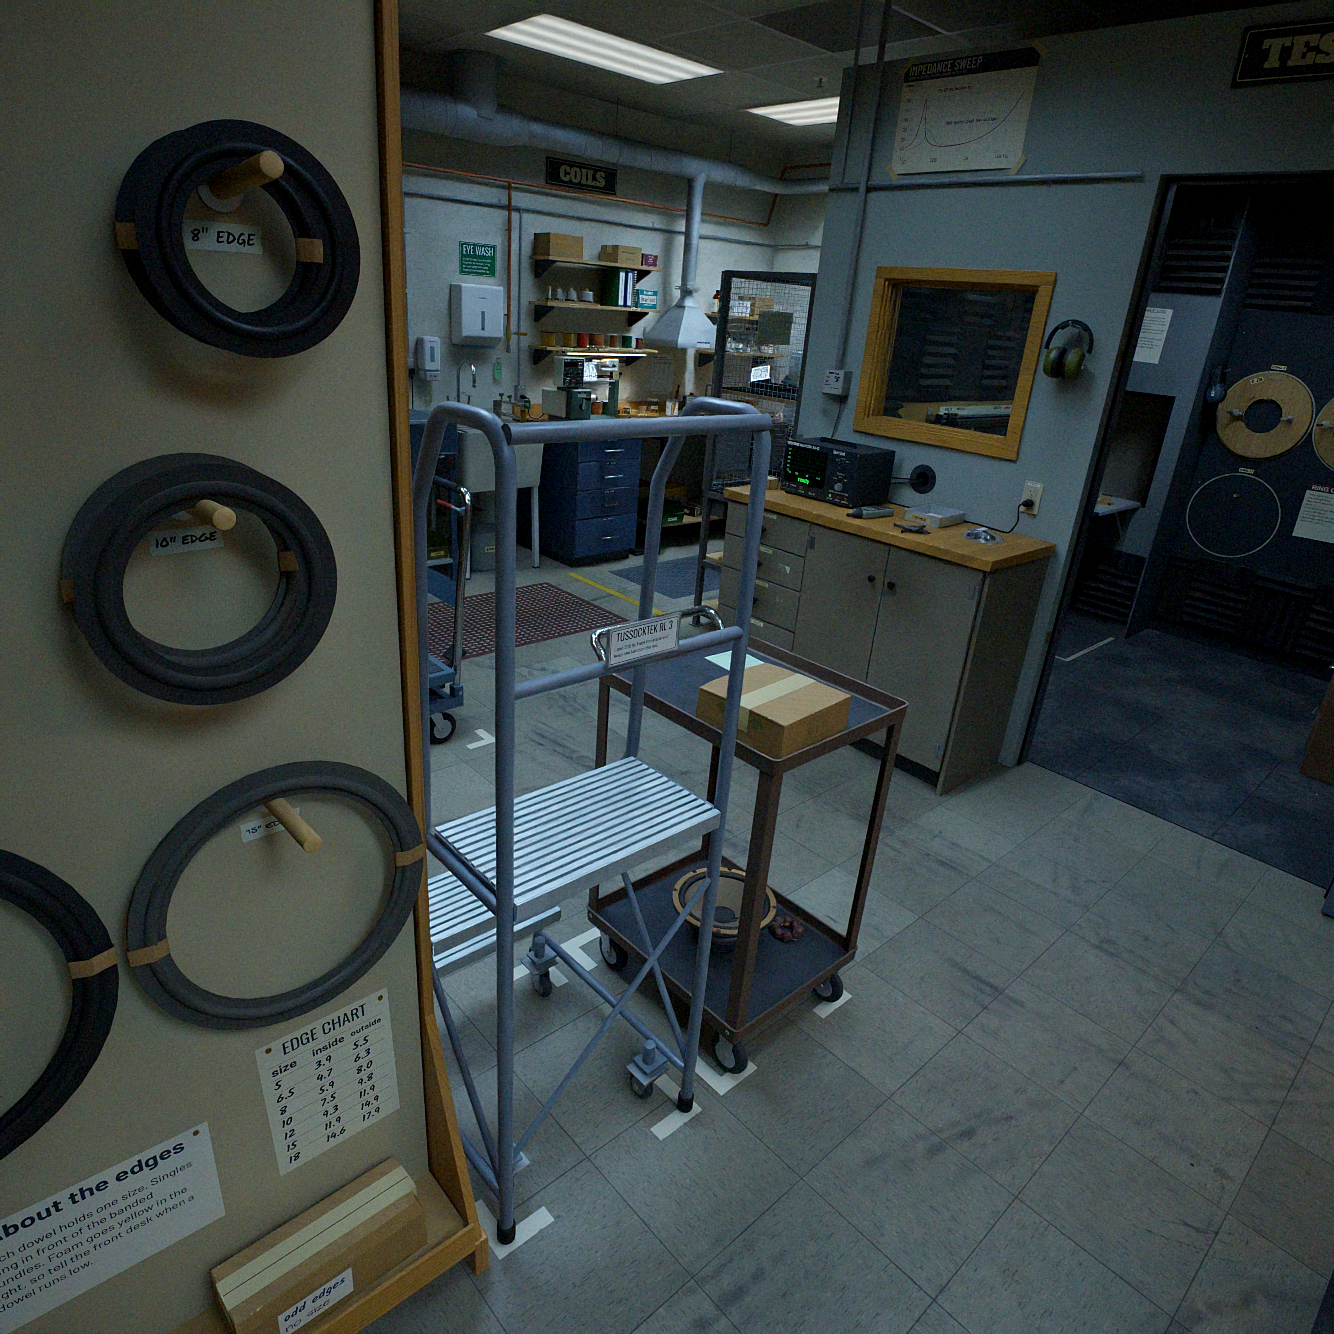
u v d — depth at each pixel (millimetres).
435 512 5225
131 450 840
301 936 1169
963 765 3158
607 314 5758
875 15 3378
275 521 870
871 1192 1663
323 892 1170
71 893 900
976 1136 1796
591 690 3749
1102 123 2633
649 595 1535
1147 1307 1481
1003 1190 1682
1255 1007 2200
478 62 4340
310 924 1173
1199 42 2397
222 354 866
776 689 1716
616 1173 1666
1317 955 2408
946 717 2995
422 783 1206
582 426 1030
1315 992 2264
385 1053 1348
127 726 925
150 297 782
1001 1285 1507
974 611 2832
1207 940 2444
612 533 5504
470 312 4966
